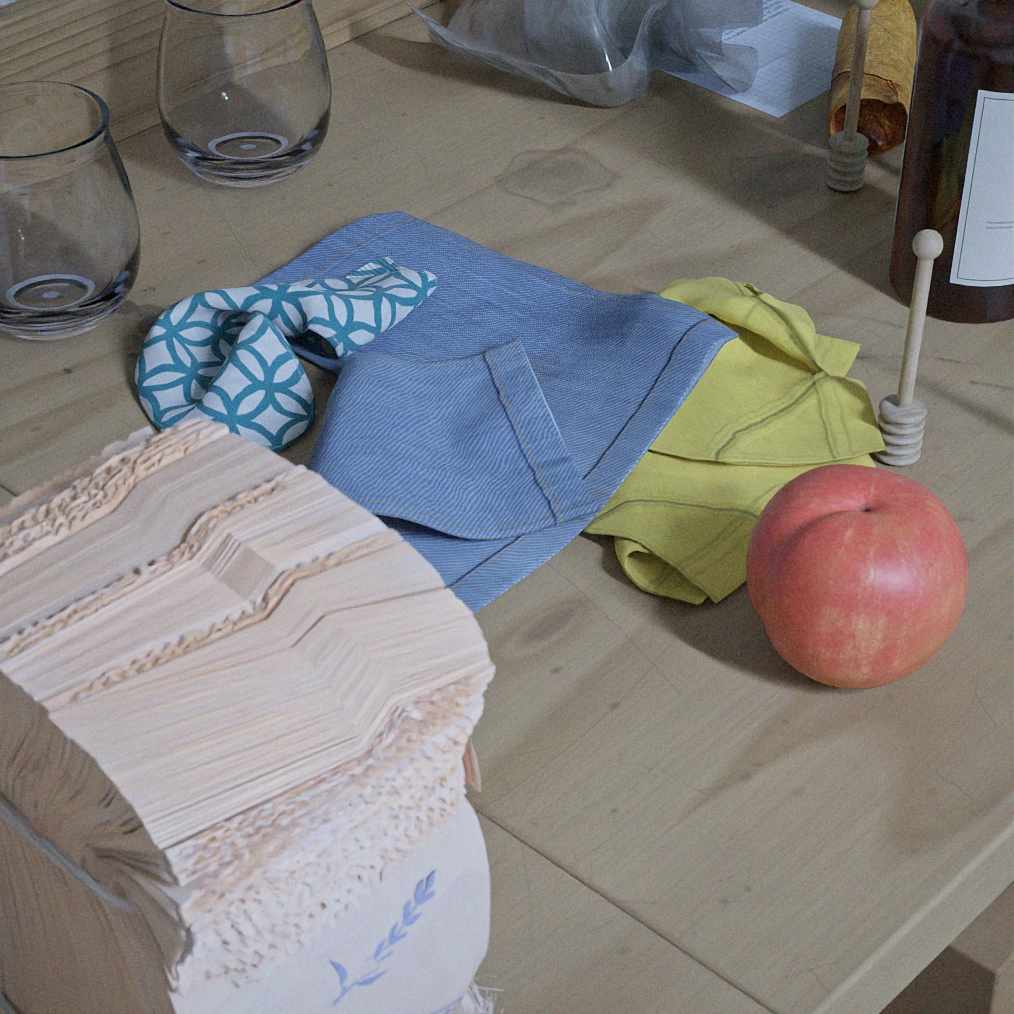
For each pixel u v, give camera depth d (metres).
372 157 1.165
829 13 1.311
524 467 0.932
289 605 0.545
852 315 1.043
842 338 1.027
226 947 0.534
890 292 1.059
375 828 0.550
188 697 0.523
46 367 1.004
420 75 1.243
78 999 0.589
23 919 0.594
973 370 1.006
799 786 0.790
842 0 1.325
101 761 0.508
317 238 1.098
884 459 0.944
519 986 0.716
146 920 0.528
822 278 1.069
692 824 0.775
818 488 0.810
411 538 0.900
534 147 1.175
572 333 1.015
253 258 1.082
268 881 0.523
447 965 0.601
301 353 1.009
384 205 1.124
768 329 0.972
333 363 1.001
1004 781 0.793
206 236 1.099
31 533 0.572
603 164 1.160
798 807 0.782
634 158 1.166
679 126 1.195
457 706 0.554
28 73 1.111
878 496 0.807
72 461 0.946
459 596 0.871
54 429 0.965
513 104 1.215
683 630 0.859
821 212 1.121
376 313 1.008
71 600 0.549
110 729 0.515
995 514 0.919
